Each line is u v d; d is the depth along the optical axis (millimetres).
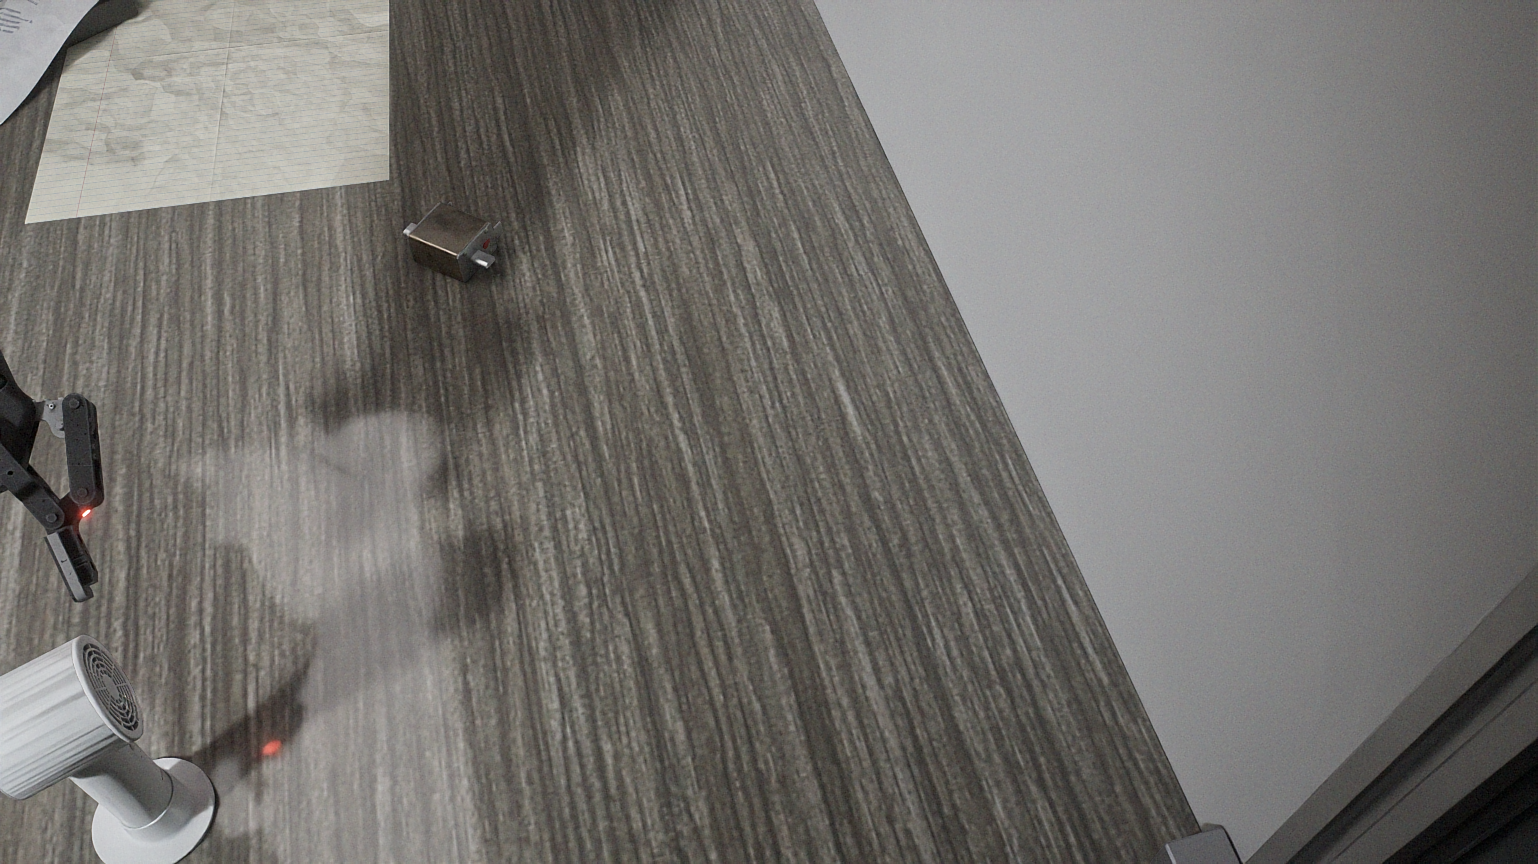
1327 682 569
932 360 945
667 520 859
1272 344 558
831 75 1146
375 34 1182
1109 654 800
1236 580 632
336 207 1042
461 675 790
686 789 746
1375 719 538
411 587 828
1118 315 704
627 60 1159
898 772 753
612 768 754
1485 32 402
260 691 783
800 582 831
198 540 849
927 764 756
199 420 910
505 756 758
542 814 737
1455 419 452
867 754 760
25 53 1136
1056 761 757
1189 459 656
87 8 1149
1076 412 789
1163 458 685
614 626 811
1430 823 448
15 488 646
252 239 1020
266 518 859
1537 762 406
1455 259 436
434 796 743
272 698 780
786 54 1165
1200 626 681
